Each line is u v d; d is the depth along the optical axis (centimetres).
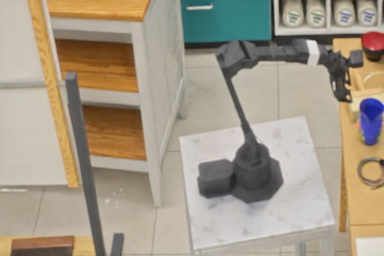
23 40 302.5
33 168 341.6
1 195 425.3
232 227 280.4
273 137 308.3
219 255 278.8
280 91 460.9
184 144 310.1
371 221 278.0
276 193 289.1
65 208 415.1
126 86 376.7
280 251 384.1
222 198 289.9
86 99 384.8
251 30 475.9
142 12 353.7
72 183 340.4
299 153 301.4
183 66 434.1
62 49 400.5
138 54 364.1
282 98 456.7
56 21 365.7
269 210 284.0
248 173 286.3
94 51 396.9
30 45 303.7
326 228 278.1
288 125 312.0
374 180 290.2
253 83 467.6
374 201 283.9
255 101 457.0
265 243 278.5
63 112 320.2
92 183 334.7
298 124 311.9
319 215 280.3
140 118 413.9
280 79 467.9
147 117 381.2
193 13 473.0
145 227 401.9
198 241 277.6
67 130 325.9
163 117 403.0
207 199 290.2
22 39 302.2
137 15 352.7
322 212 281.1
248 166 286.7
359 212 281.2
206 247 276.0
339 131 434.9
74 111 315.7
